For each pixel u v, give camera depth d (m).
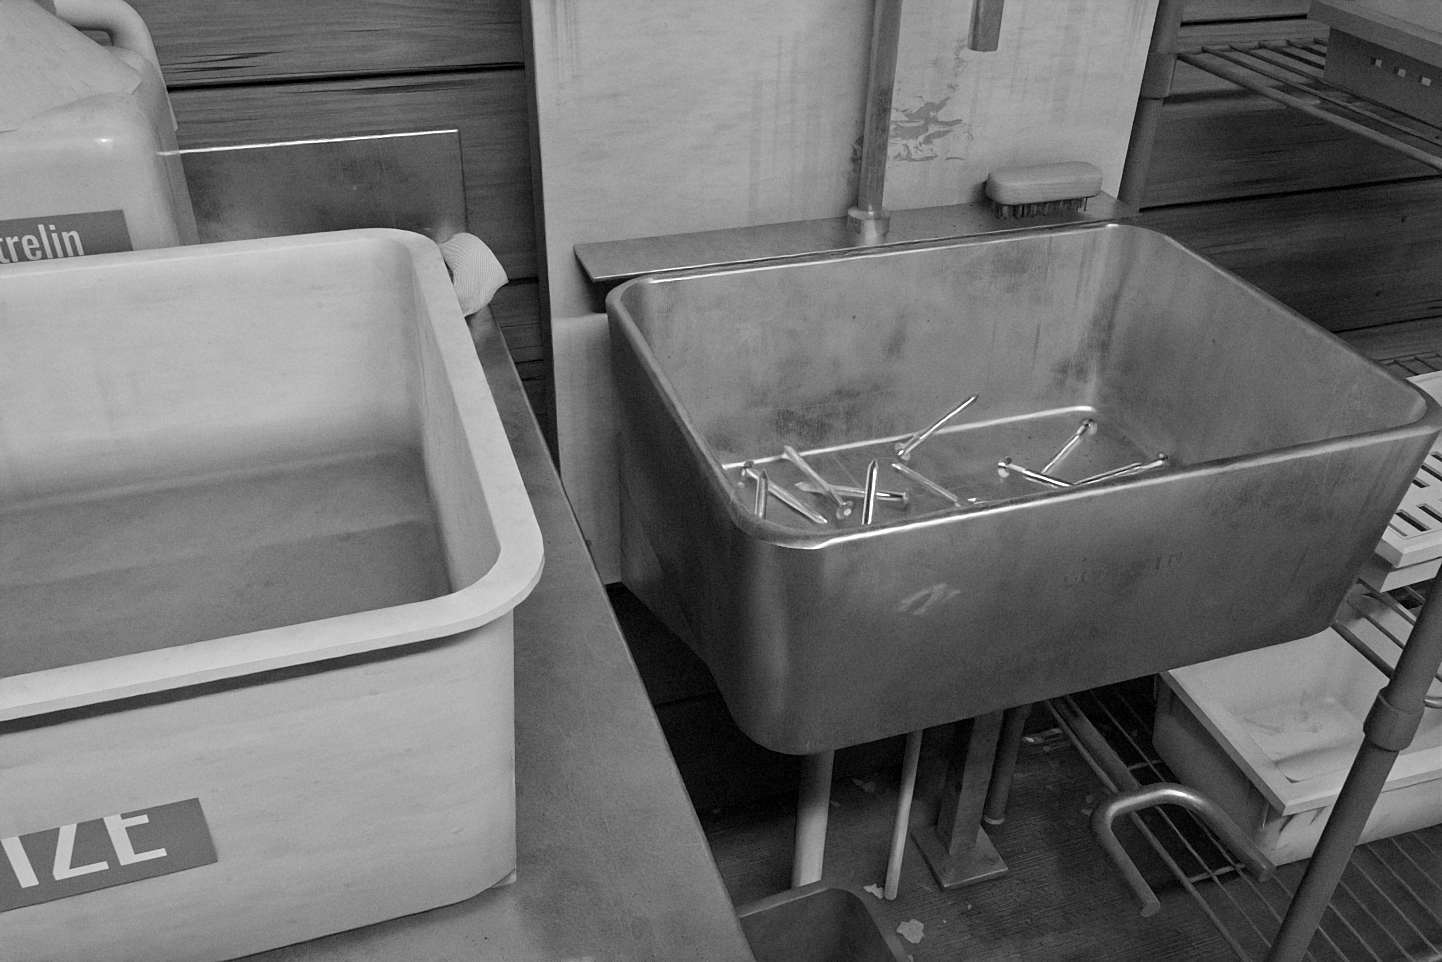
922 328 0.960
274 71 0.921
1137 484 0.663
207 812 0.379
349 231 0.594
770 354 0.927
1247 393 0.887
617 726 0.528
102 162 0.552
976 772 1.449
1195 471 0.674
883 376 0.970
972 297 0.961
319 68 0.930
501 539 0.388
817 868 1.364
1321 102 0.943
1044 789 1.635
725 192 0.932
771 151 0.926
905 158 0.965
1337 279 1.399
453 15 0.941
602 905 0.451
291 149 0.855
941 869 1.505
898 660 0.685
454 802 0.413
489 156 1.008
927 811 1.599
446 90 0.969
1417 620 0.862
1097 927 1.456
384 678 0.371
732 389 0.931
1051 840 1.564
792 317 0.918
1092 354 1.026
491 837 0.435
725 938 0.441
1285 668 1.392
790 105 0.911
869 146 0.914
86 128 0.548
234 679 0.352
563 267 0.922
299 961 0.429
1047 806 1.611
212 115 0.924
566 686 0.548
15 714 0.323
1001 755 1.499
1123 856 0.885
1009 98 0.967
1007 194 0.956
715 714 1.455
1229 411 0.906
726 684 0.731
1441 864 1.546
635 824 0.483
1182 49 1.050
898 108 0.940
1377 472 0.725
